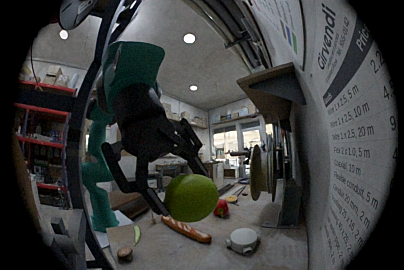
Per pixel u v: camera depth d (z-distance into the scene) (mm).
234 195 596
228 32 881
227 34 909
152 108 127
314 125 210
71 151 129
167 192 109
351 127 54
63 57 814
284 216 251
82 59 1329
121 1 64
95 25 758
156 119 149
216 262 155
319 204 143
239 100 4867
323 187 142
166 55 2245
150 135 123
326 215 88
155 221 337
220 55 2375
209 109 5956
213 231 300
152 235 253
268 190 349
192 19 1373
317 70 110
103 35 115
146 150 113
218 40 1912
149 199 96
